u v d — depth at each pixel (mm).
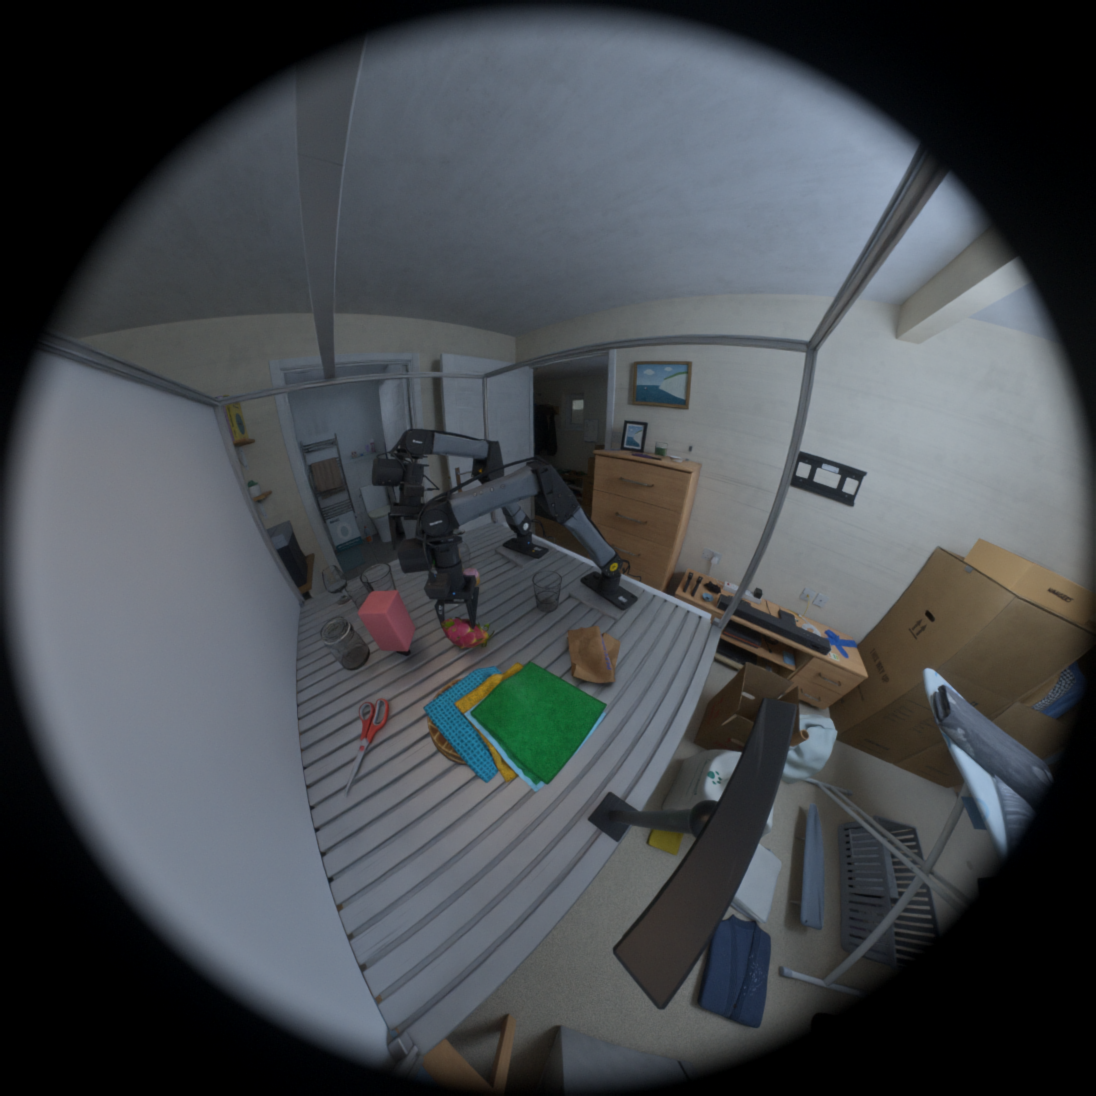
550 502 456
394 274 583
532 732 342
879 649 573
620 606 644
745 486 1128
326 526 2452
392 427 1760
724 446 1128
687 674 452
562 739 341
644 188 241
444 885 120
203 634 142
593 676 462
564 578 799
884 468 500
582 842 188
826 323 126
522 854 172
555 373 3340
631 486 1270
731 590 1282
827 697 717
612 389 1438
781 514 1017
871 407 455
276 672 289
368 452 2561
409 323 1065
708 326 840
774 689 752
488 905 109
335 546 2500
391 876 113
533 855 172
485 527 1162
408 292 760
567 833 201
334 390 1894
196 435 173
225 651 174
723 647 1281
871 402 446
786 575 1087
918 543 431
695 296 781
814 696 780
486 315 1231
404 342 1119
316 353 750
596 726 366
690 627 581
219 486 254
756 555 438
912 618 421
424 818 204
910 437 356
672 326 969
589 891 351
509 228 447
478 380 1523
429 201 266
